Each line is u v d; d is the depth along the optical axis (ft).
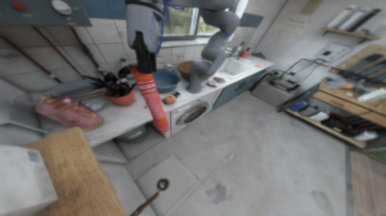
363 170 4.720
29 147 0.823
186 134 4.774
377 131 5.646
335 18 4.347
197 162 3.993
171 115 2.932
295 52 6.028
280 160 4.512
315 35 5.223
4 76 1.759
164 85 2.902
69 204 0.643
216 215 3.044
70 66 2.165
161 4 0.775
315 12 4.849
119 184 2.425
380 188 4.253
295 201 3.546
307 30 5.296
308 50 5.659
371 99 4.106
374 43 4.355
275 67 7.062
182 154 4.125
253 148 4.740
